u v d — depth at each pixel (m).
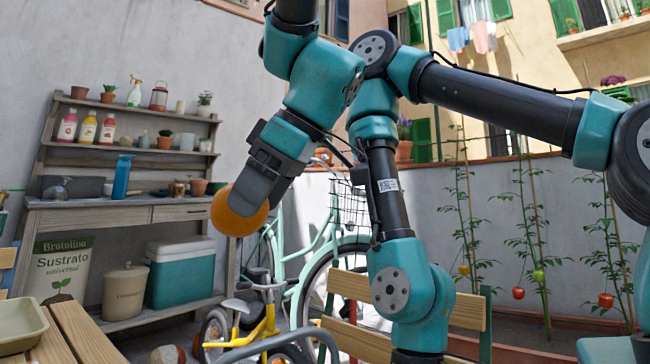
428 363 0.344
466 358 0.342
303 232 2.239
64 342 0.464
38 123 1.610
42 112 1.639
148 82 2.181
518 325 1.253
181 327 1.802
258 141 0.367
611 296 0.952
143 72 2.170
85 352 0.444
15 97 1.555
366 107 0.538
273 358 1.182
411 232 0.413
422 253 0.392
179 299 1.636
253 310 2.114
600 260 1.115
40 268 1.305
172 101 2.284
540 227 1.411
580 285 1.239
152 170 2.037
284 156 0.363
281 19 0.418
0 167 1.427
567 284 1.268
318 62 0.422
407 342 0.359
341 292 0.667
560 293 1.271
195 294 1.709
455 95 0.502
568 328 1.181
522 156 1.553
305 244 2.194
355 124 0.528
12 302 0.537
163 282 1.603
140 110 1.960
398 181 0.474
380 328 1.682
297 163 0.384
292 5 0.406
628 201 0.335
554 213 1.397
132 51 2.144
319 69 0.418
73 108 1.770
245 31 2.985
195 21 2.604
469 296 0.518
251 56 2.967
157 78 2.240
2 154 1.447
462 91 0.497
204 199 1.845
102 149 1.798
